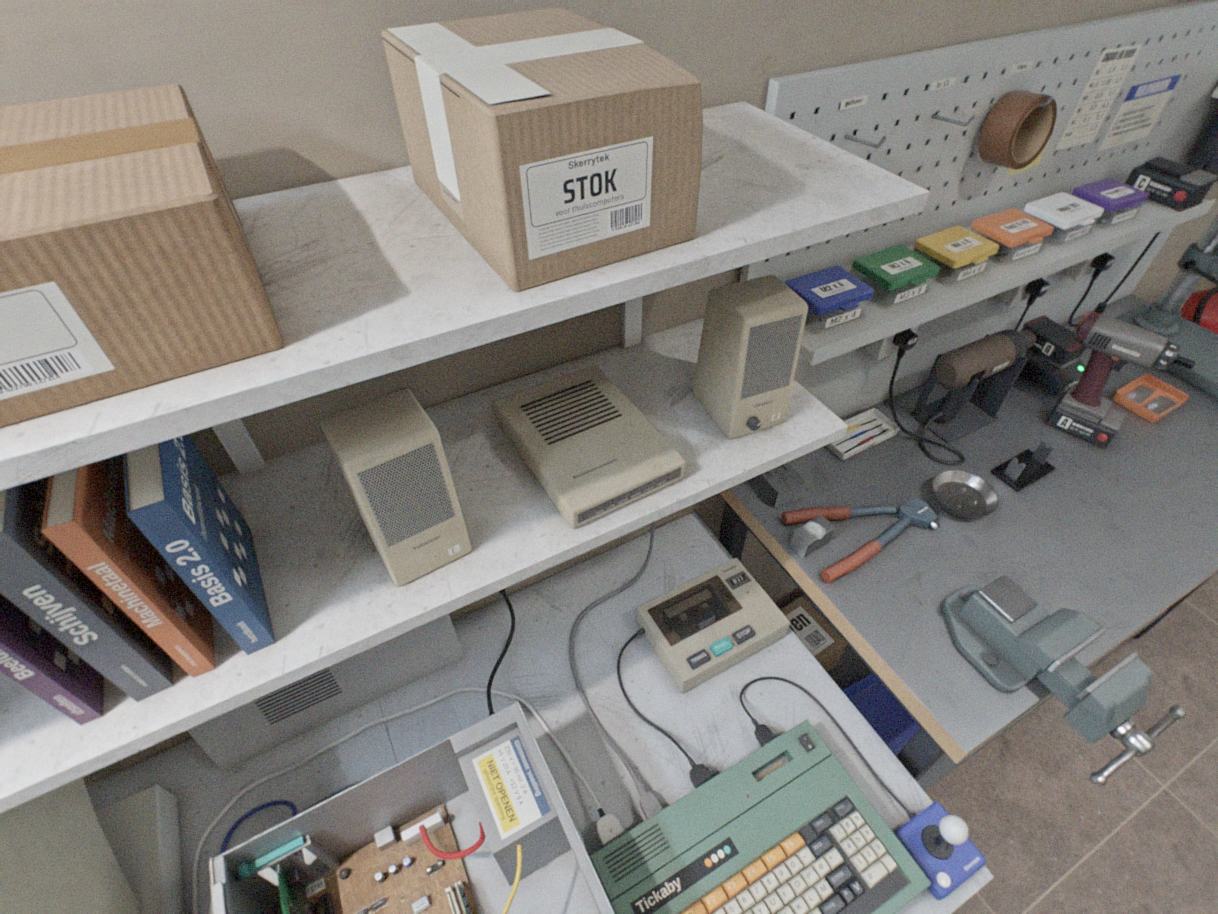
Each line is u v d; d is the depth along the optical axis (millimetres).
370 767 953
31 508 445
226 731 915
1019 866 1507
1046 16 916
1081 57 974
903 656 953
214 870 701
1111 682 816
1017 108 914
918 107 872
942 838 842
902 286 910
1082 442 1272
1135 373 1427
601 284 469
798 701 1026
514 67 438
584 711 1013
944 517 1137
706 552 1228
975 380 1165
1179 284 1416
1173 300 1437
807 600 1809
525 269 451
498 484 719
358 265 486
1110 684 814
